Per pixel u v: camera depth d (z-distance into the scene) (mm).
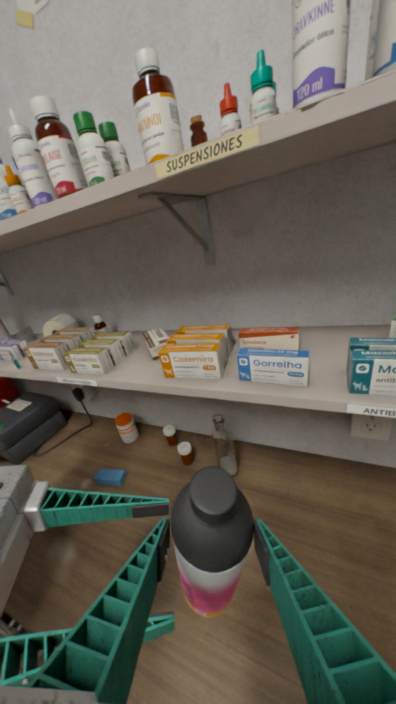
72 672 72
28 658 137
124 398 912
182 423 849
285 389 355
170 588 482
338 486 591
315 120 202
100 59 444
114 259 637
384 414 298
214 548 132
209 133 433
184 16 376
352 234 423
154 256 588
